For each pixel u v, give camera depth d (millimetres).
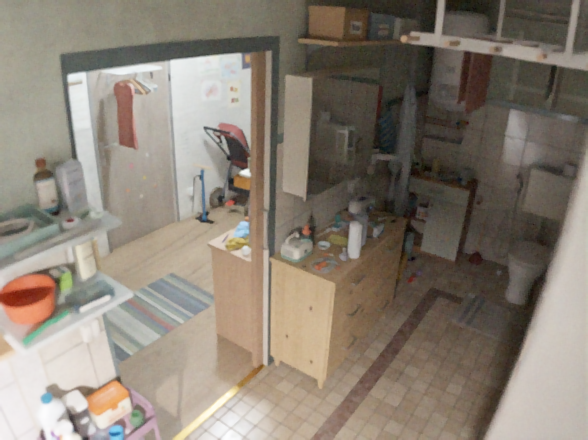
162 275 3925
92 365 1724
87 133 3665
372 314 3119
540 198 3736
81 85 3478
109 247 4186
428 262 4307
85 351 1677
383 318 3502
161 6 1534
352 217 3146
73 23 1282
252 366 2977
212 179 5161
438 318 3514
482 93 1934
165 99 4302
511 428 349
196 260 4182
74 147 1416
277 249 2674
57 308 1360
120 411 1711
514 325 3425
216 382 2826
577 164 3582
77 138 3598
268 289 2709
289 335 2767
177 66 4264
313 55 2420
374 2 2819
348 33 2218
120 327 3249
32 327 1265
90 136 3698
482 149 4045
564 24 3231
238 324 3075
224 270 2958
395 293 3819
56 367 1574
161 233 4633
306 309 2602
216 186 5252
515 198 4011
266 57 2149
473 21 3325
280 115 2328
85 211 1381
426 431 2511
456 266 4253
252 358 2942
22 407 1476
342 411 2651
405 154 3664
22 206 1308
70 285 1467
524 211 3998
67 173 1340
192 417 2555
